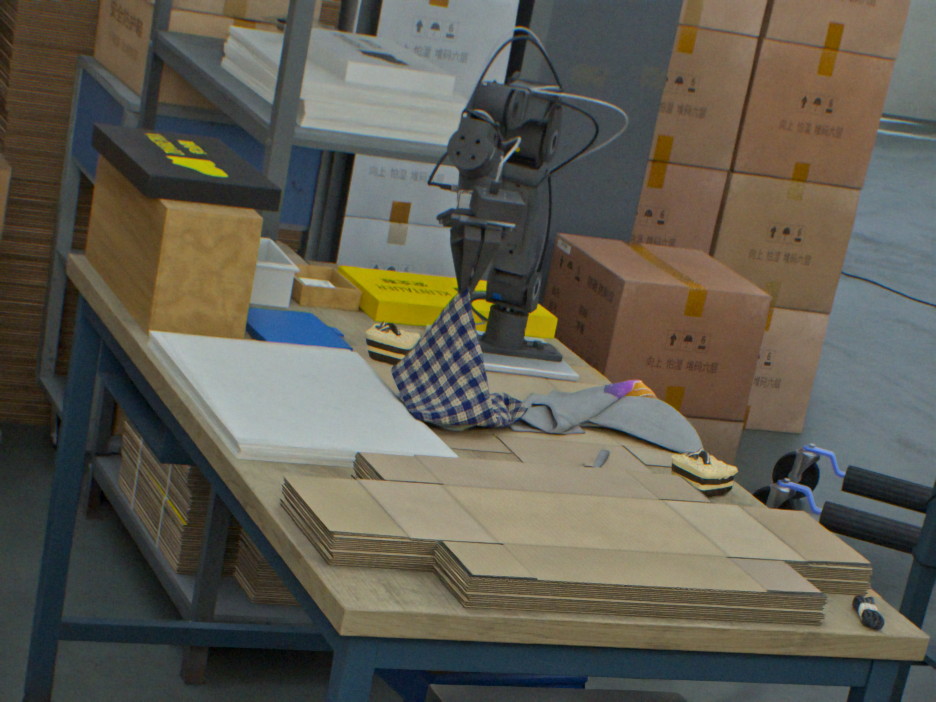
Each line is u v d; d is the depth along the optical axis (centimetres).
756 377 701.1
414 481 318.0
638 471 357.5
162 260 367.2
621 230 612.6
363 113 430.4
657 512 327.2
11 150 550.6
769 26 656.9
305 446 329.1
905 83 1415.3
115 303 384.6
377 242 589.2
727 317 577.7
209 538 446.3
